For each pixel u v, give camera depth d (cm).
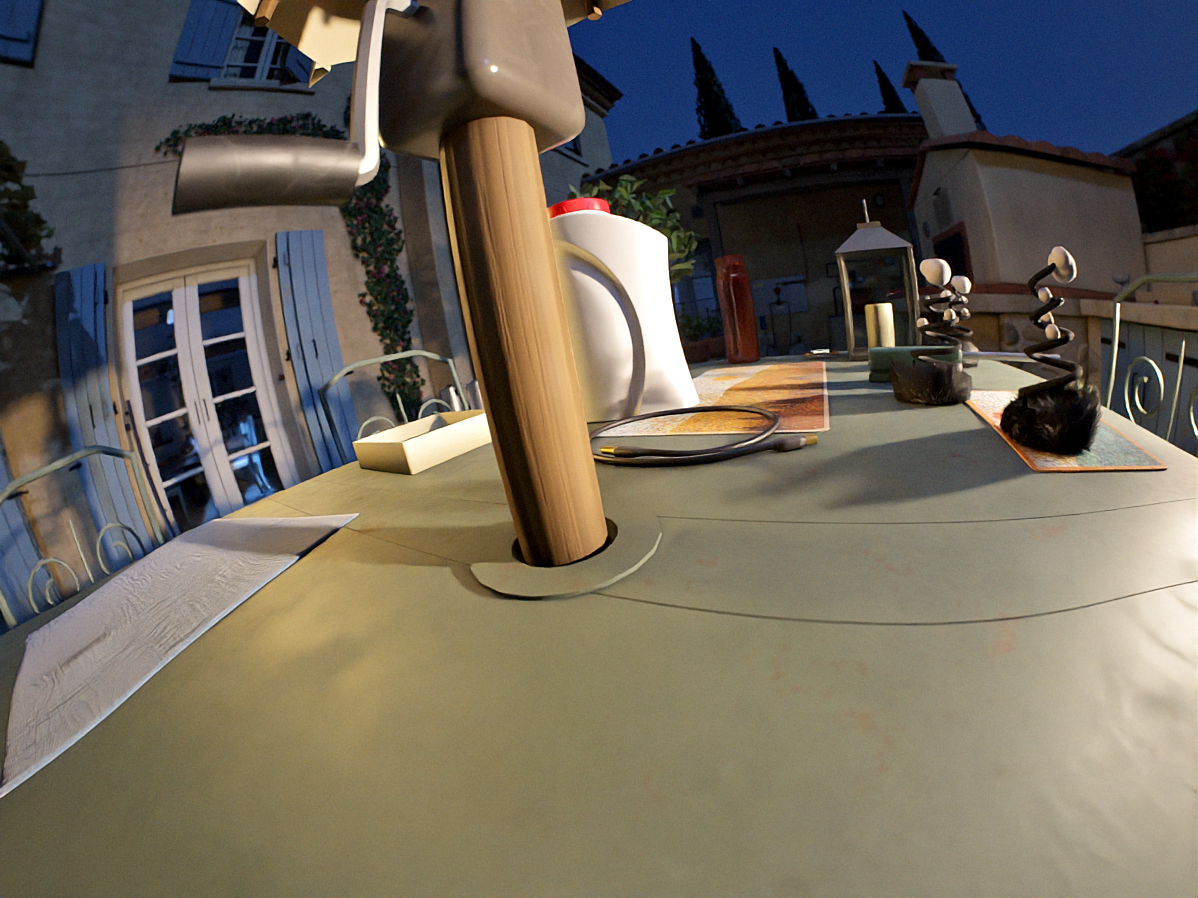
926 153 141.1
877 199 377.9
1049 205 76.5
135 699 5.6
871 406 31.8
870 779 5.1
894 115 291.3
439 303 317.4
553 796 6.5
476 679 10.4
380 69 10.4
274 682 9.6
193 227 144.9
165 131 88.7
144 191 95.5
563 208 37.8
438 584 16.1
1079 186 60.5
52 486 62.4
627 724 8.4
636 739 7.9
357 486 34.9
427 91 9.9
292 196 7.2
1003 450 17.2
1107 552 6.5
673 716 8.4
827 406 34.0
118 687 5.5
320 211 237.6
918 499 15.4
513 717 8.9
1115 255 60.0
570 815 6.0
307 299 229.0
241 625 12.9
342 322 269.6
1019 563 9.0
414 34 9.1
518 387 14.6
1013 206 88.8
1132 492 7.7
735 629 11.0
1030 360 27.4
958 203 124.3
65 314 60.9
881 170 269.1
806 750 6.5
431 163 288.1
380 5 6.8
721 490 21.2
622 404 42.3
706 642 10.7
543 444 15.2
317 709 8.7
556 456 15.5
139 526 122.3
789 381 49.7
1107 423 14.4
